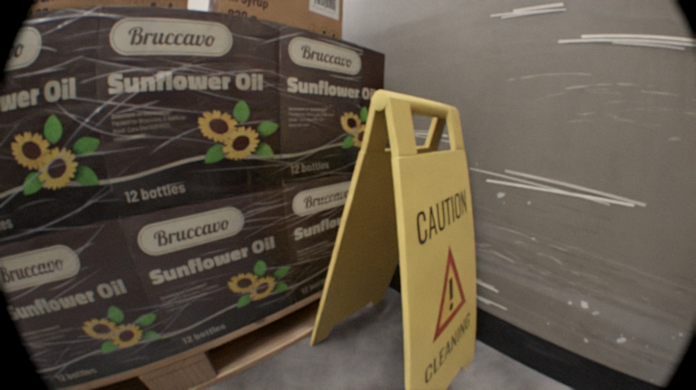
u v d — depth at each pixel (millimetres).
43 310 133
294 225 428
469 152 462
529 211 380
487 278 466
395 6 519
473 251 397
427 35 475
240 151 327
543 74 315
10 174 102
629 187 233
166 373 279
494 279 452
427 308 280
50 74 121
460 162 361
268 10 371
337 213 499
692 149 138
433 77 491
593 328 280
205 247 315
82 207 181
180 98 249
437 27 450
